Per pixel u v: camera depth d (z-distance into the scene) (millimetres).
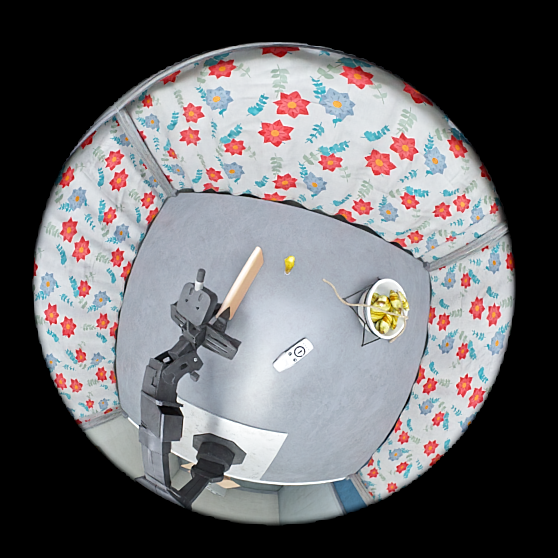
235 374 380
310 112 171
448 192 147
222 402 357
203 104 149
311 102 143
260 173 387
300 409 356
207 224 480
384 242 478
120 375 340
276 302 427
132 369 356
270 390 371
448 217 211
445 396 156
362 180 316
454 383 149
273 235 471
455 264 292
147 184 371
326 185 379
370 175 284
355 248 467
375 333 320
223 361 388
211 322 412
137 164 271
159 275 439
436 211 235
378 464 183
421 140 94
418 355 381
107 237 285
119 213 302
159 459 53
